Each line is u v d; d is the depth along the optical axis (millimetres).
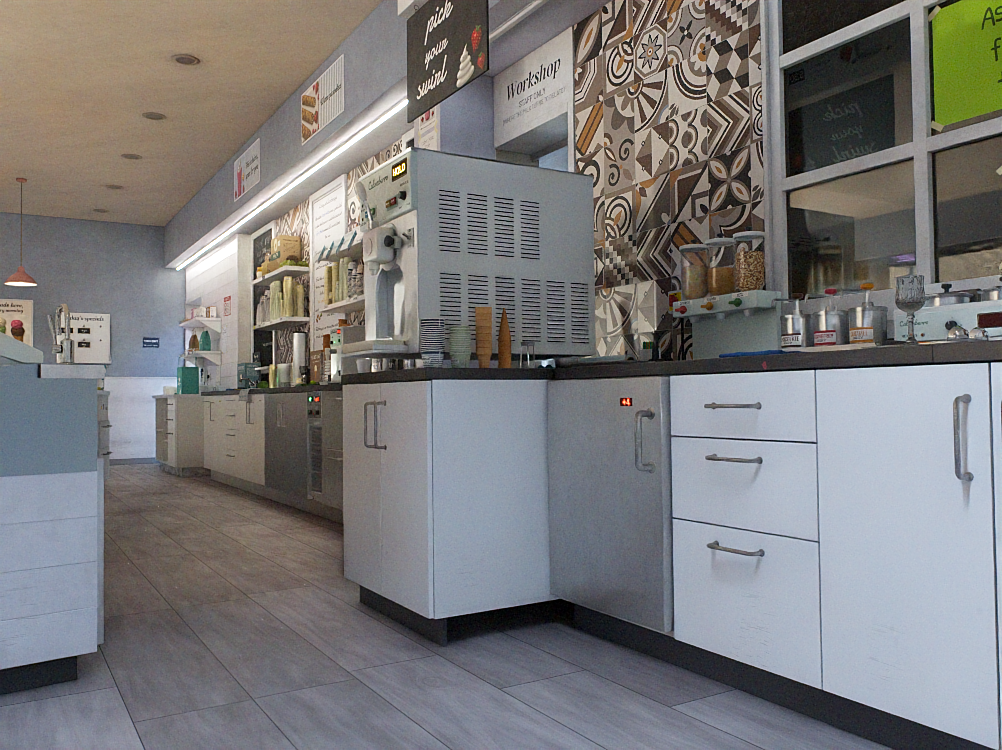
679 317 3203
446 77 3007
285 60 5898
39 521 2419
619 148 3823
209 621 3127
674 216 3513
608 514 2685
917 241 2612
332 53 5769
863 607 1932
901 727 1915
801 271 3174
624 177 3792
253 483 7453
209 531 5296
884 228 9874
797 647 2090
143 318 11254
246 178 7699
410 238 2995
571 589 2855
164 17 5217
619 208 3822
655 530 2495
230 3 5043
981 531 1702
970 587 1721
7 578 2364
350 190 6705
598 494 2730
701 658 2456
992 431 1694
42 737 2059
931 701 1792
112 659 2679
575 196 3324
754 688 2285
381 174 3176
